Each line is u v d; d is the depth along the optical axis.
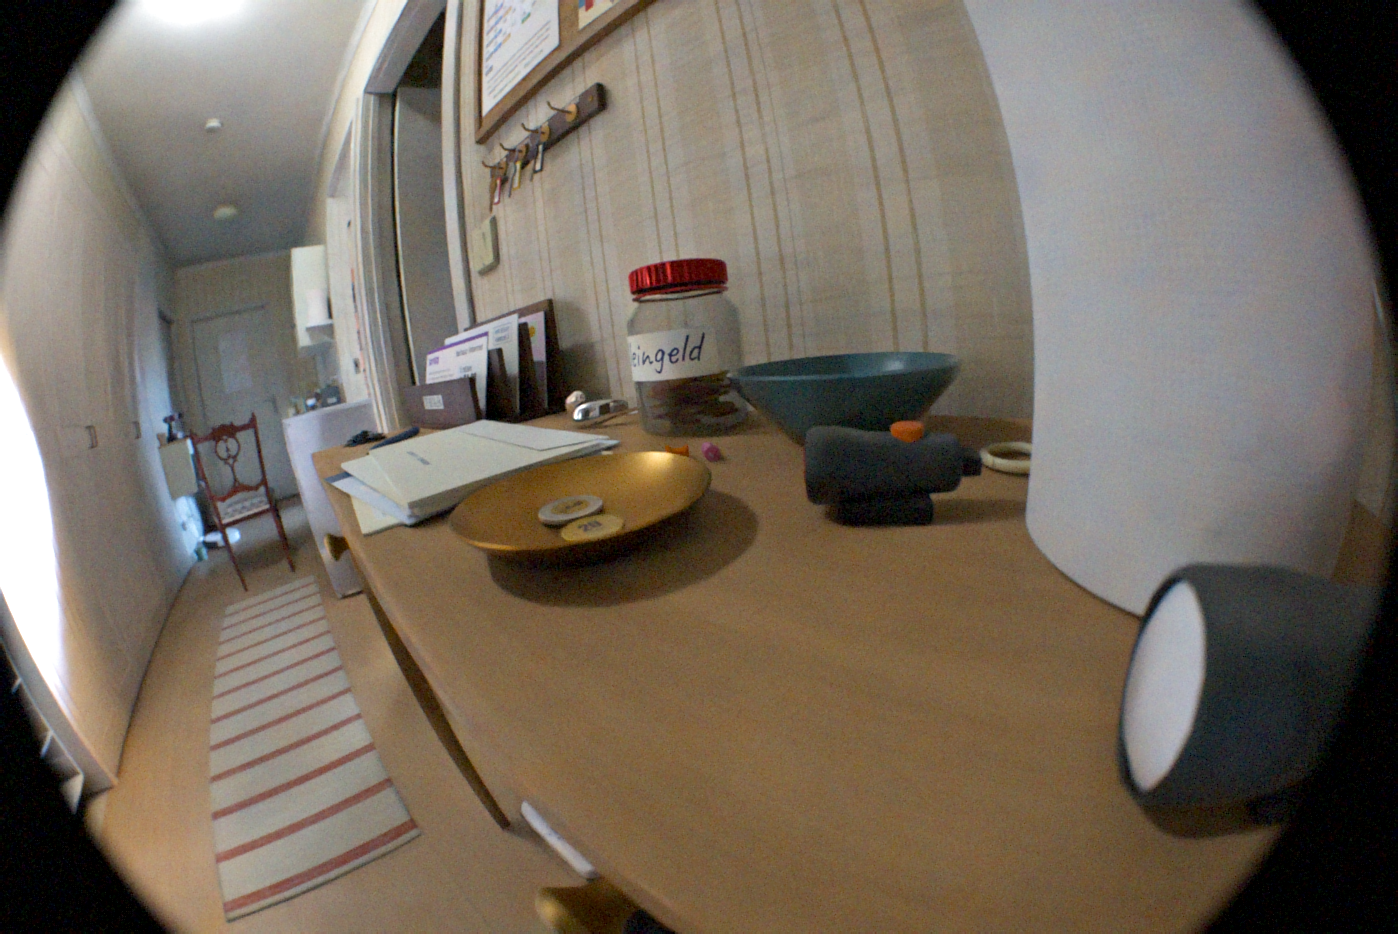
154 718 0.617
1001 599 0.085
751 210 0.334
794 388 0.189
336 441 1.578
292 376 3.537
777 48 0.273
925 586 0.097
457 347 0.507
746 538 0.139
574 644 0.095
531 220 0.531
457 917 0.433
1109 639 0.060
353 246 1.298
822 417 0.197
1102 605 0.070
